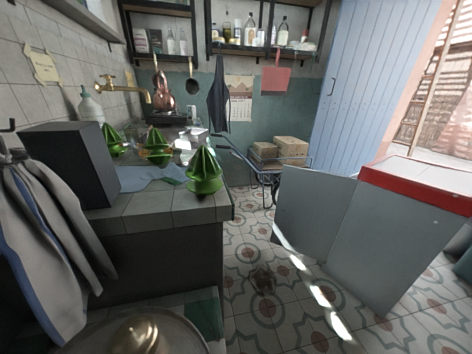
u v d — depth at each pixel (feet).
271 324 3.050
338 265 3.637
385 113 6.057
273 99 6.087
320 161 6.512
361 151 6.639
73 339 1.299
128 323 1.231
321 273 3.943
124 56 4.304
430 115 13.320
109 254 1.318
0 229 0.689
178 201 1.365
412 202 2.426
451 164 10.681
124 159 2.150
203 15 4.666
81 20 2.431
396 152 12.681
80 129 1.002
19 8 1.650
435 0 4.712
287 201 3.721
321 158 6.456
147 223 1.262
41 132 0.947
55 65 1.986
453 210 2.134
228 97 4.761
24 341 1.349
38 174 0.814
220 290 1.852
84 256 1.175
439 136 12.812
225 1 4.630
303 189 3.443
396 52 5.164
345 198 3.142
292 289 3.605
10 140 1.432
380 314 3.181
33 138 0.950
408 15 4.763
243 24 4.938
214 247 1.527
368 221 2.950
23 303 1.360
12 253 0.726
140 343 1.141
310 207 3.531
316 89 6.248
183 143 1.989
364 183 2.855
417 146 14.373
